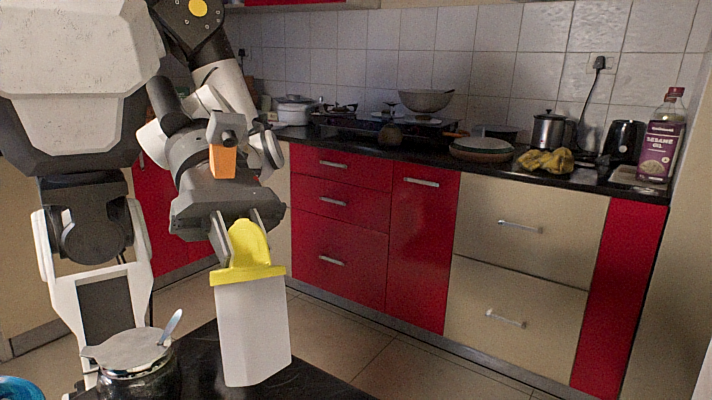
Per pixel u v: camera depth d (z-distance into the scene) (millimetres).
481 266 1701
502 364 1813
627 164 1694
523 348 1689
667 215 1378
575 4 1830
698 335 1350
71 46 661
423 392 1716
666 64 1714
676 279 1344
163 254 2310
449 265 1780
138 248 854
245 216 487
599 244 1448
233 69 836
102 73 694
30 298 1839
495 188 1594
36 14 627
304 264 2259
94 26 667
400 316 1988
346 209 2011
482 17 2043
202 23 786
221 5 799
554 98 1957
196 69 820
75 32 657
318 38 2582
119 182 802
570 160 1540
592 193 1427
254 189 497
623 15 1751
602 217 1422
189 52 791
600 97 1859
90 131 723
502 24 2002
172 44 806
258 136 840
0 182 1673
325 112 2224
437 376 1803
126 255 2142
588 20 1818
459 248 1735
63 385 1711
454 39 2139
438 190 1724
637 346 1452
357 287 2092
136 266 828
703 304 1322
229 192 478
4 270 1743
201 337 604
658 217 1337
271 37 2781
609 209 1405
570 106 1929
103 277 816
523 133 2066
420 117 1976
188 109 575
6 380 365
